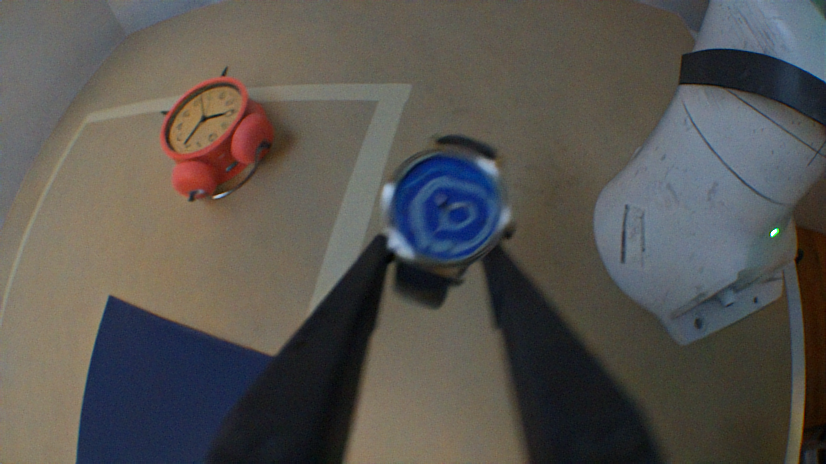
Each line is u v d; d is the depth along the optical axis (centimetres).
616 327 24.6
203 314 28.0
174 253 31.3
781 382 19.2
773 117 9.9
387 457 22.1
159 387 24.8
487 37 41.9
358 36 44.5
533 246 28.3
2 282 33.2
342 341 8.1
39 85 56.1
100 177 39.0
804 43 6.6
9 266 34.6
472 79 38.0
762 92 9.2
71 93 70.7
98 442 21.8
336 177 33.2
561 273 27.0
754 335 21.9
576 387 6.3
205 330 27.3
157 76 49.1
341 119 36.8
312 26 47.6
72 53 65.4
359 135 35.4
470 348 25.2
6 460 18.0
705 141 14.7
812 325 81.4
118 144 41.7
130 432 22.7
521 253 28.1
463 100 36.5
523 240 28.6
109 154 41.1
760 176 12.3
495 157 12.3
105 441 22.0
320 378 6.9
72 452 21.0
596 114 34.4
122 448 21.8
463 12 45.5
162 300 29.0
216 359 25.8
